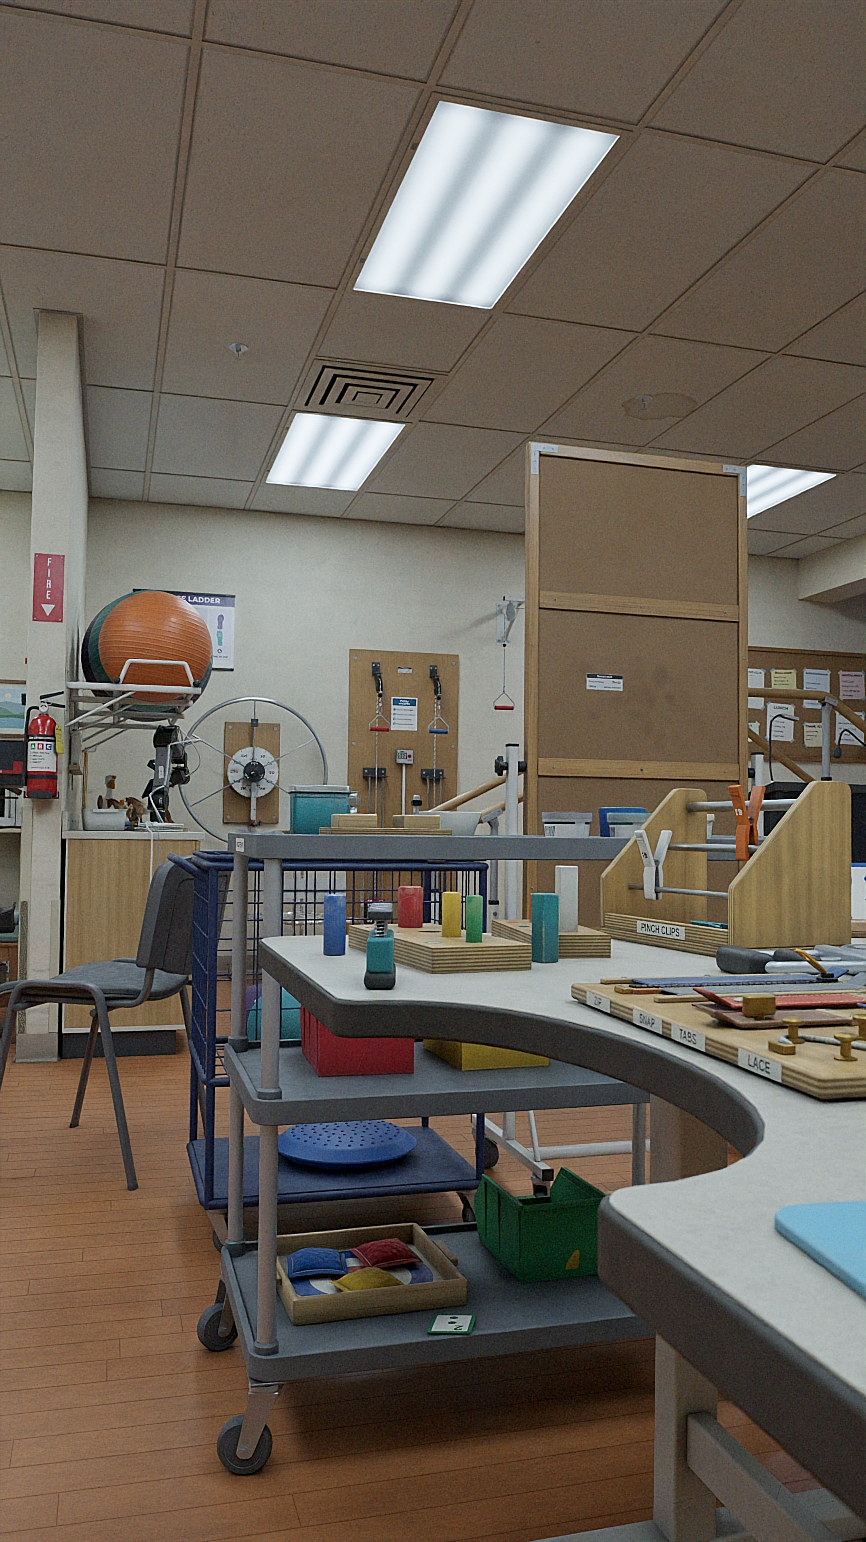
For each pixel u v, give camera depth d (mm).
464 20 2735
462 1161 2594
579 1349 1917
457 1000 869
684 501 2980
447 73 2935
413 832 1663
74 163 3352
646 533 2945
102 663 4571
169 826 4472
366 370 5228
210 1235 2440
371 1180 2445
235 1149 1922
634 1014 753
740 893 1158
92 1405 1703
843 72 2899
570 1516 1438
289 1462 1557
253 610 7066
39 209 3608
